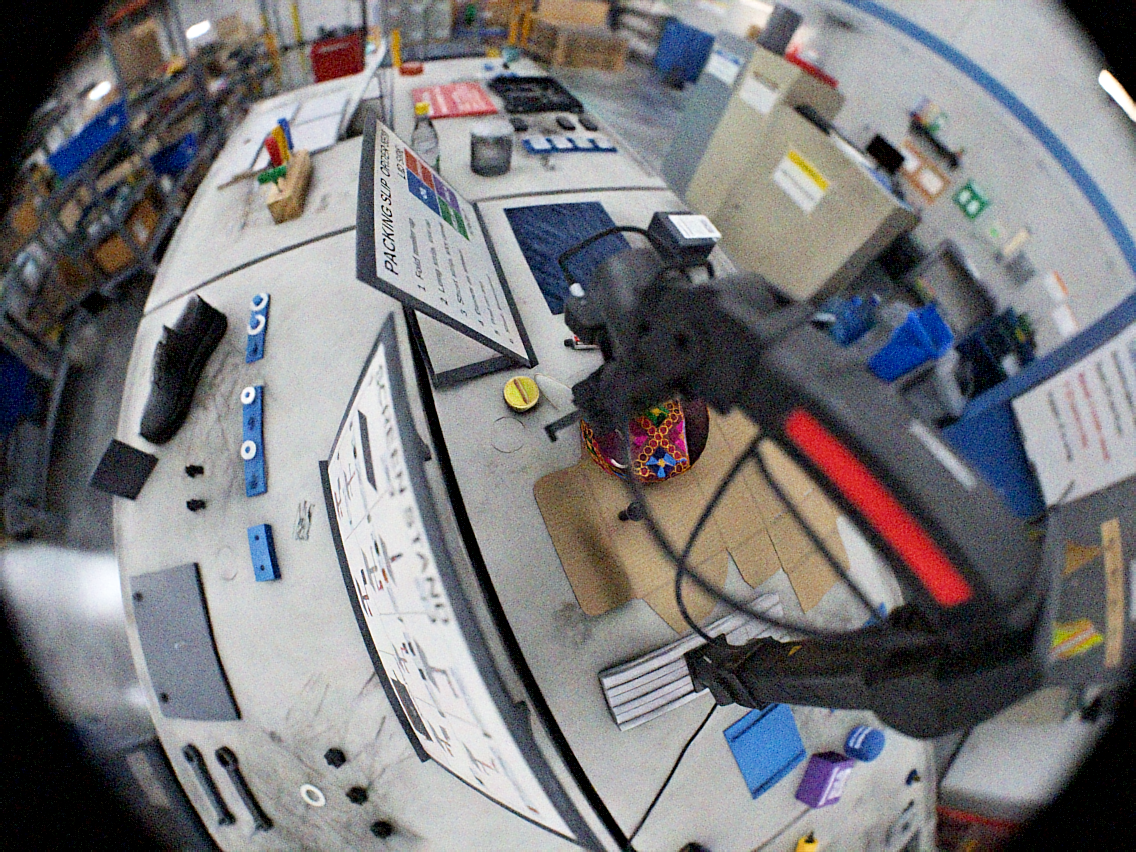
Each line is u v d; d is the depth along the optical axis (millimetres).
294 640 313
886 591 517
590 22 3891
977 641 66
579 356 600
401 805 235
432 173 555
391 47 3496
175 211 1322
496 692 164
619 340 260
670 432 481
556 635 408
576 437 537
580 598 434
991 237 1847
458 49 3515
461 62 1253
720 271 789
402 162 446
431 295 365
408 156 480
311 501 406
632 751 342
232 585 313
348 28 1452
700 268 776
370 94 970
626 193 856
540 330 607
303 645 315
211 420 400
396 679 298
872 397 127
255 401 431
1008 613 55
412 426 218
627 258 244
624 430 168
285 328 503
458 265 476
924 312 1485
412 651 246
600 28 3764
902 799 260
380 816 214
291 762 216
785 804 295
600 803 507
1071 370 513
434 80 1087
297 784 198
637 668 379
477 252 582
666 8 3994
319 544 384
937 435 111
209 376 426
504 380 553
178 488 335
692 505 523
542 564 447
